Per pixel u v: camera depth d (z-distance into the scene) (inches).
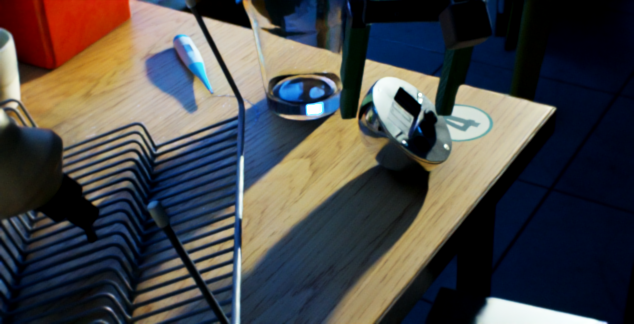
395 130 29.39
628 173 78.64
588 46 95.76
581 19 100.40
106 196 29.00
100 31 38.99
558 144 82.43
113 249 28.48
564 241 72.22
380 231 28.56
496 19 97.17
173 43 38.04
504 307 29.91
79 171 31.80
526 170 79.65
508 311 29.76
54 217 27.11
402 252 27.75
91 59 37.92
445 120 33.17
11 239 27.83
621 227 73.21
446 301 30.25
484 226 34.84
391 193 30.02
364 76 35.86
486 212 30.36
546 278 69.08
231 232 28.86
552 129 33.82
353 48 28.30
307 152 32.05
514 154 31.44
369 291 26.51
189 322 25.87
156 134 33.37
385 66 36.38
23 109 31.34
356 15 27.38
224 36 38.94
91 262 26.49
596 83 90.08
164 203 30.17
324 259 27.67
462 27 23.76
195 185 29.56
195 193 30.51
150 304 26.51
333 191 30.25
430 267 27.61
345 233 28.57
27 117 31.51
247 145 32.55
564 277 69.07
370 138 29.65
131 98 35.39
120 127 31.89
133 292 26.48
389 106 29.95
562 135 83.49
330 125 33.30
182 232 27.94
